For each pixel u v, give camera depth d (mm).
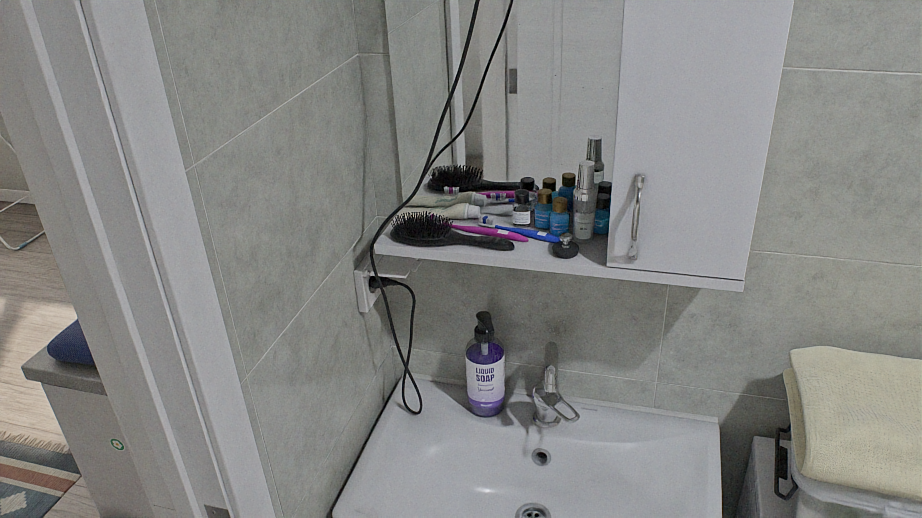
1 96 684
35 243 3992
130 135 674
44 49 638
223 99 838
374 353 1407
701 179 983
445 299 1401
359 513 1225
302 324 1095
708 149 960
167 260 746
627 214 1040
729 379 1316
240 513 943
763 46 876
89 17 618
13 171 4384
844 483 975
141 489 1623
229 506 938
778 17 855
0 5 616
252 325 954
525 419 1397
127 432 910
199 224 819
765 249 1170
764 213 1139
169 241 746
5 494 2391
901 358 1122
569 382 1422
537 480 1386
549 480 1379
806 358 1146
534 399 1324
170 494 933
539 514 1365
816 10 973
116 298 767
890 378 1096
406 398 1470
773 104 907
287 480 1098
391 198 1317
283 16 948
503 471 1396
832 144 1057
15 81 670
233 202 881
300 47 1001
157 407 847
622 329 1325
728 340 1275
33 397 2834
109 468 1616
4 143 4286
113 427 1528
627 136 981
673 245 1045
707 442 1322
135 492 1636
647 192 1015
